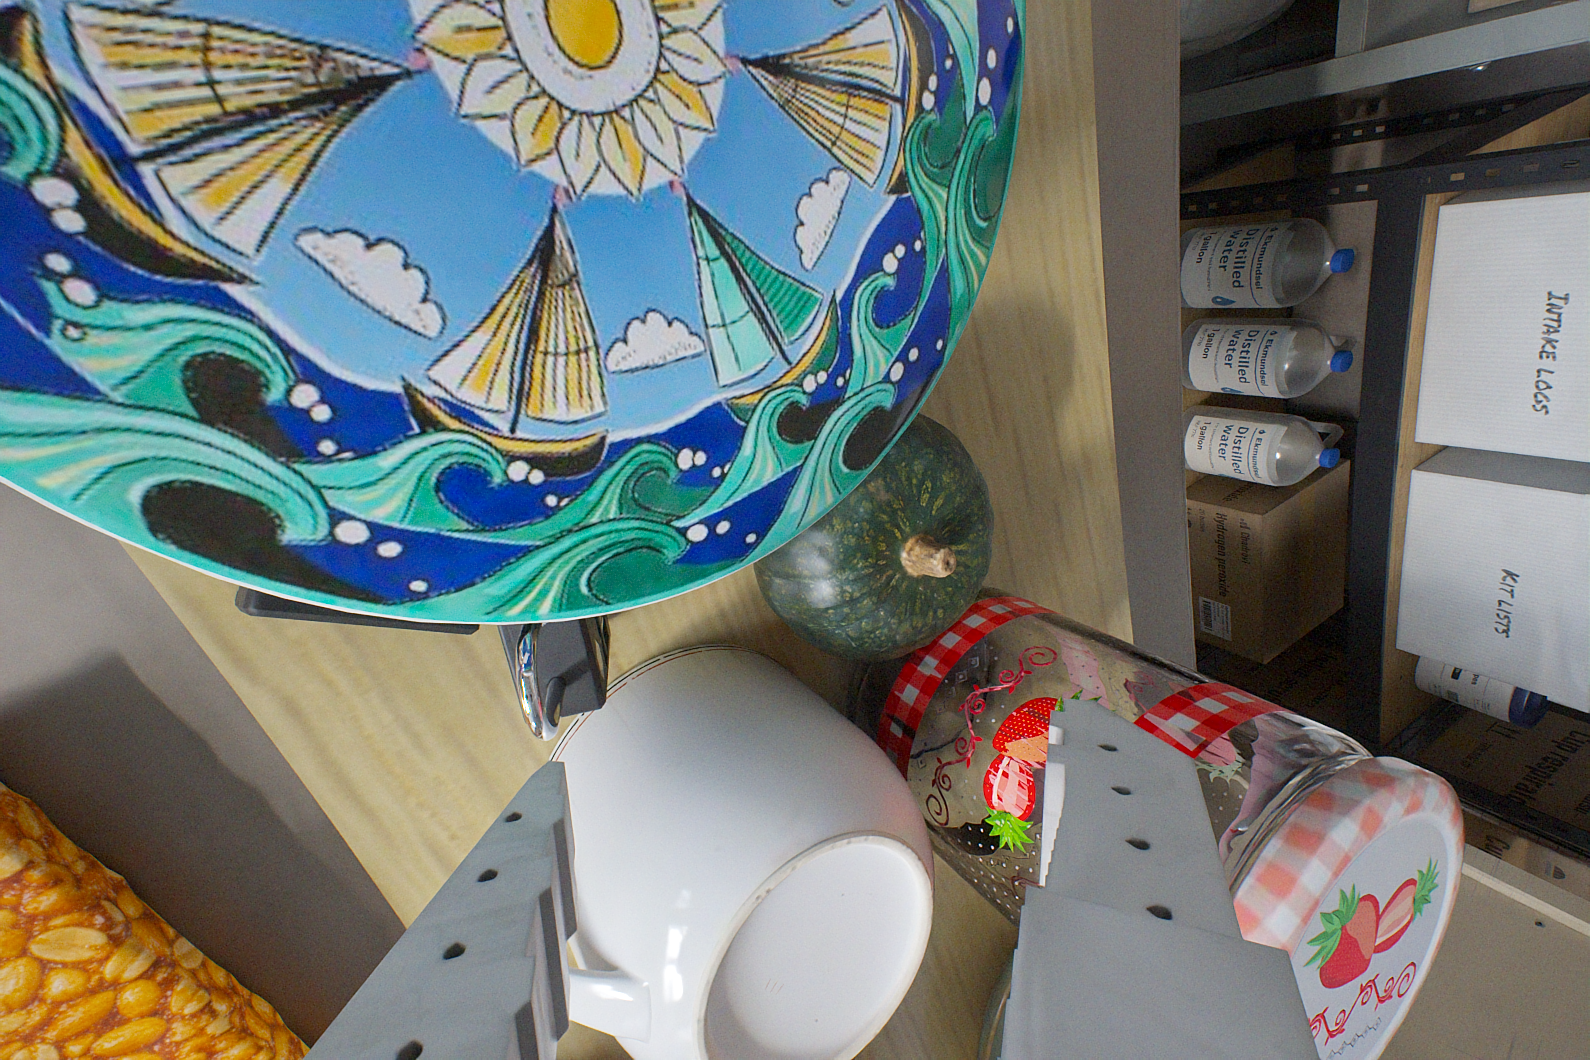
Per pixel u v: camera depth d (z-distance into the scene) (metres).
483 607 0.117
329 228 0.092
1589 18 0.873
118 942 0.166
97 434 0.090
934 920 0.326
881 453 0.148
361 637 0.185
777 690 0.209
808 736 0.189
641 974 0.166
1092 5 0.248
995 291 0.257
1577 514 1.287
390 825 0.200
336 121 0.090
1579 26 0.880
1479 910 0.980
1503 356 1.268
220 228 0.088
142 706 0.169
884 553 0.199
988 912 0.344
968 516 0.210
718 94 0.109
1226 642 1.952
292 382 0.095
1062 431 0.291
